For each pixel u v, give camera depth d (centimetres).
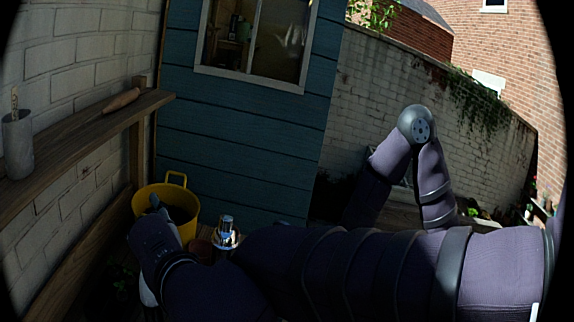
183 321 18.3
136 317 64.8
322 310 17.4
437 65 269.1
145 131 119.7
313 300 17.5
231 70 115.2
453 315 9.4
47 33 41.4
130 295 68.1
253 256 22.1
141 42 97.7
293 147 124.1
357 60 276.4
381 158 54.0
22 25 30.9
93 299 60.8
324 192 320.6
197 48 111.2
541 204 249.3
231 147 124.5
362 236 16.3
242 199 131.8
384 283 12.6
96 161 79.1
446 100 283.9
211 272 22.0
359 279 14.3
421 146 50.1
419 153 50.7
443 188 48.5
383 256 13.7
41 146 38.7
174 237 32.4
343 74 281.8
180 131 122.7
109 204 91.5
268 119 120.6
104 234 79.2
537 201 273.0
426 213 51.3
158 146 125.0
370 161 55.9
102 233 77.7
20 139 26.7
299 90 116.1
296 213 133.4
